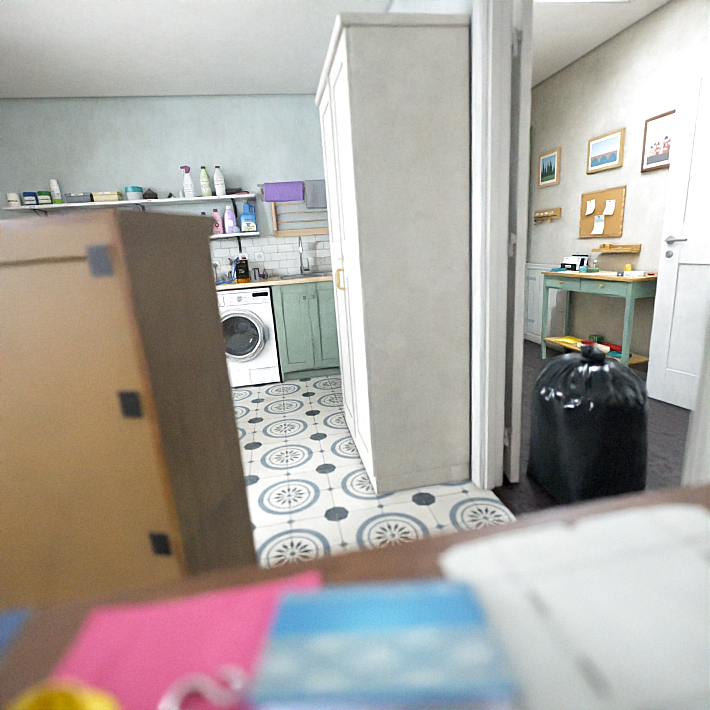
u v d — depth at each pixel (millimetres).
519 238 1712
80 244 796
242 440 2657
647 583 464
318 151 3934
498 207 1665
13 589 1108
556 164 3832
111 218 768
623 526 554
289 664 361
